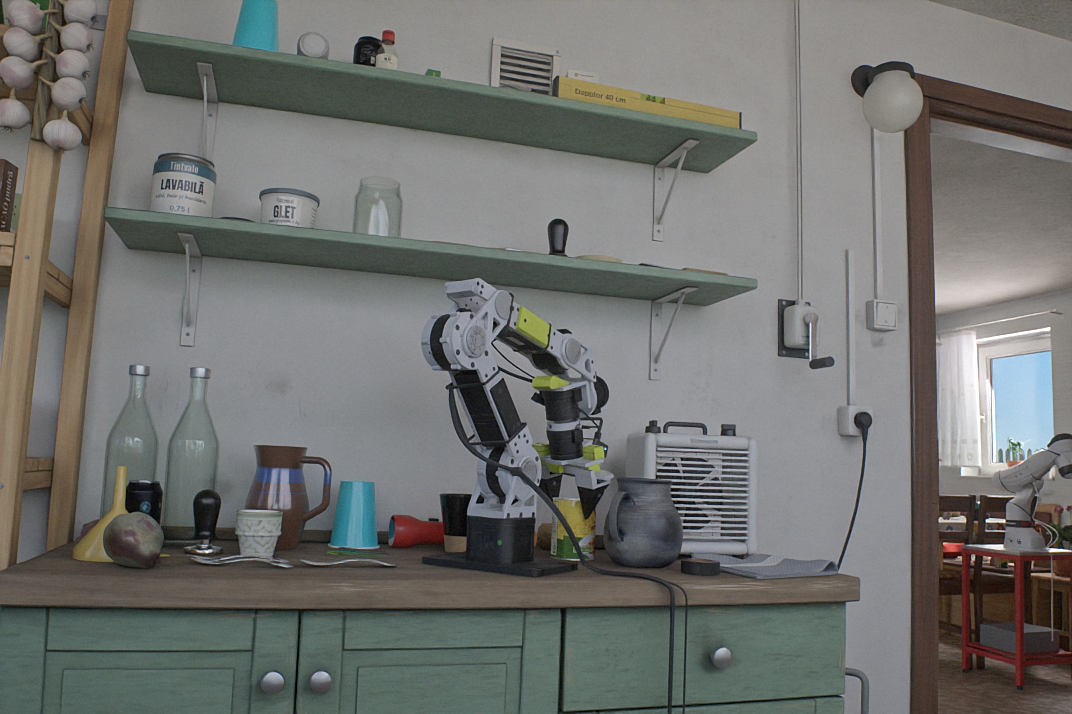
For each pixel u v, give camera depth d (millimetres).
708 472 1569
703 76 1872
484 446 1294
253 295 1538
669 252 1798
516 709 1144
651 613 1210
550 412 1401
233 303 1526
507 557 1227
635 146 1704
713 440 1504
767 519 1798
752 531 1499
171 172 1380
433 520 1510
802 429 1848
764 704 1248
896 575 1881
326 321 1572
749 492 1508
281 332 1546
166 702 1014
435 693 1111
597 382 1472
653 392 1752
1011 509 4053
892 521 1893
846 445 1877
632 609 1202
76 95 1111
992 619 4550
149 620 1017
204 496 1257
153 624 1018
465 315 1194
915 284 1968
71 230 1457
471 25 1722
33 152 1124
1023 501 4032
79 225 1425
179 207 1376
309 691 1063
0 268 1252
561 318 1710
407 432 1594
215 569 1100
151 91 1512
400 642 1103
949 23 2112
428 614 1118
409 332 1616
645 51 1835
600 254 1750
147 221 1301
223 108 1557
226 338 1516
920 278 1974
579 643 1174
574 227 1740
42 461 1312
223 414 1500
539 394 1424
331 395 1560
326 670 1072
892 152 2007
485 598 1116
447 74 1695
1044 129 2174
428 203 1654
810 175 1928
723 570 1305
